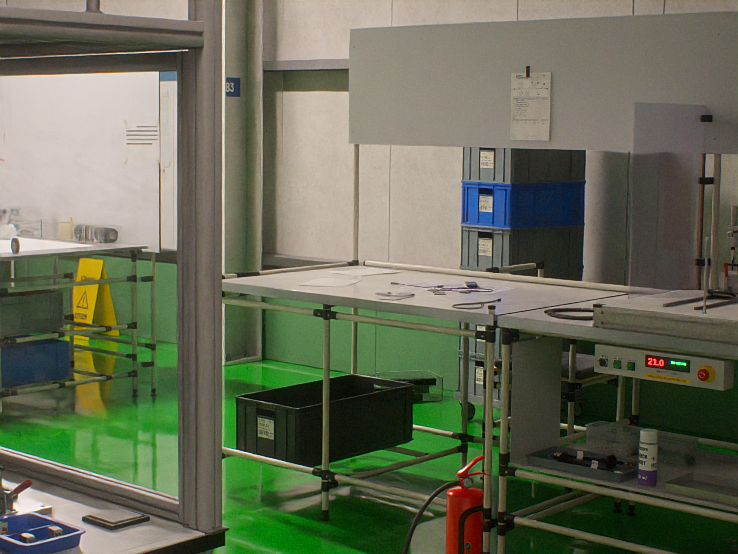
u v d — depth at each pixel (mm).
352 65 6788
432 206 8831
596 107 5891
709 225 7558
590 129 5919
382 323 5529
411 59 6540
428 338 8780
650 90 5713
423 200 8876
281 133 9673
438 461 6872
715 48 5505
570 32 5948
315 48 9399
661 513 5981
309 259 9400
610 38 5820
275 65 9439
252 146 9623
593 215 8045
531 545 5510
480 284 6134
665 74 5662
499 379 7534
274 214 9779
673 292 5246
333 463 6809
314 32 9394
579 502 5605
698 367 4615
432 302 5499
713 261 5599
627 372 4799
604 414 7956
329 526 5743
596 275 8062
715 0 7431
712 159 7516
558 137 6030
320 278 6280
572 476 5019
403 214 8996
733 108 5474
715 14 5493
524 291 5895
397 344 8955
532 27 6075
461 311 5247
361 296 5664
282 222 9733
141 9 10567
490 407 5209
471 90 6321
